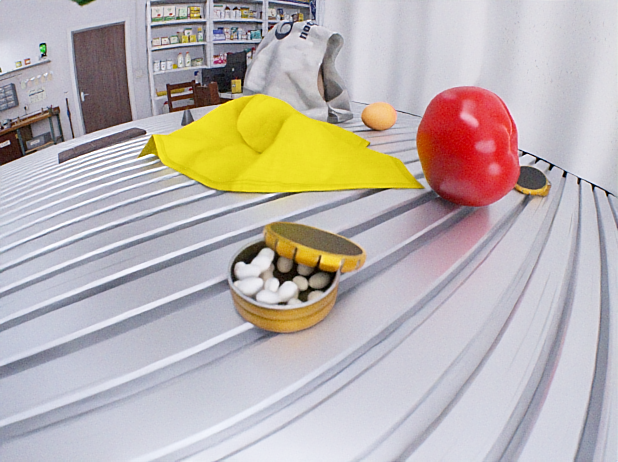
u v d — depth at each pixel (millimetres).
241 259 117
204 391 75
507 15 324
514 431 65
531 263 149
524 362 78
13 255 120
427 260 134
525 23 302
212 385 77
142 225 156
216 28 3725
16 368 67
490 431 59
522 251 140
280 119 247
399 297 112
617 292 101
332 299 101
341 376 94
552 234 159
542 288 112
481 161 146
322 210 186
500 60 384
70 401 61
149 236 150
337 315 104
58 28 2201
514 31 328
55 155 348
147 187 205
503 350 85
